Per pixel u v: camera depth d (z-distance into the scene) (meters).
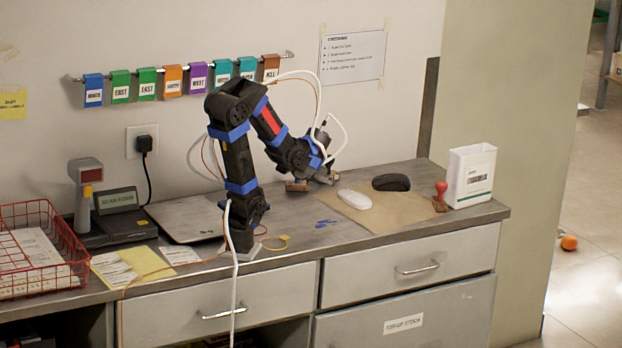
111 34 2.622
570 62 3.659
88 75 2.590
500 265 3.851
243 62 2.773
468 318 3.022
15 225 2.680
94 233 2.627
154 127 2.764
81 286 2.424
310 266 2.677
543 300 4.040
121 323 2.440
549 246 3.945
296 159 2.607
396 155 3.202
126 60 2.667
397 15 3.020
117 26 2.622
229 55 2.805
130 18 2.631
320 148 2.670
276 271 2.631
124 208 2.711
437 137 3.486
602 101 6.535
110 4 2.592
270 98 2.915
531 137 3.695
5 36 2.491
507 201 3.750
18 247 2.543
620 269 4.660
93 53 2.617
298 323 2.813
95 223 2.662
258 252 2.629
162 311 2.509
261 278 2.616
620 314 4.302
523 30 3.501
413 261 2.842
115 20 2.614
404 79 3.114
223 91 2.476
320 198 2.931
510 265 3.878
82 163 2.529
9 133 2.584
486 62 3.473
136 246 2.616
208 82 2.804
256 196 2.565
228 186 2.549
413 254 2.833
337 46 2.956
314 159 2.669
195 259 2.573
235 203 2.577
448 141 3.515
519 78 3.569
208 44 2.763
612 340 4.116
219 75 2.757
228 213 2.611
